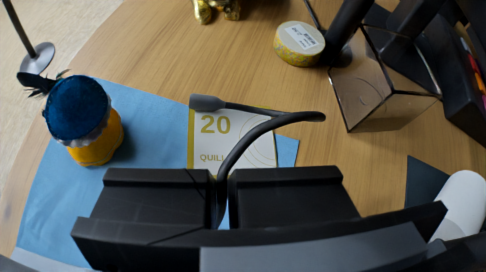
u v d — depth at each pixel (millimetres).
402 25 280
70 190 172
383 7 377
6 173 894
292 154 221
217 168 199
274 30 282
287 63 263
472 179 174
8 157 930
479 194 159
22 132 1008
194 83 234
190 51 248
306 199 53
